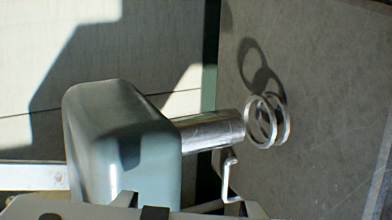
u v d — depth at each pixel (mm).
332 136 260
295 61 281
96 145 206
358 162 243
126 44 569
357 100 238
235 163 371
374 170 233
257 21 312
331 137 261
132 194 189
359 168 243
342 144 253
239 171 367
